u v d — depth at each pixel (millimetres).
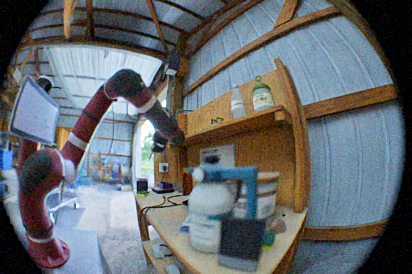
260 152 665
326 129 490
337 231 268
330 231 308
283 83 482
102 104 416
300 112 486
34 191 100
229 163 834
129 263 729
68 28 577
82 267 118
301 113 482
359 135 297
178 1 1219
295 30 545
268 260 171
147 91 418
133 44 2521
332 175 424
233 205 286
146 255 819
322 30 351
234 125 611
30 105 112
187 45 2004
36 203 97
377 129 175
